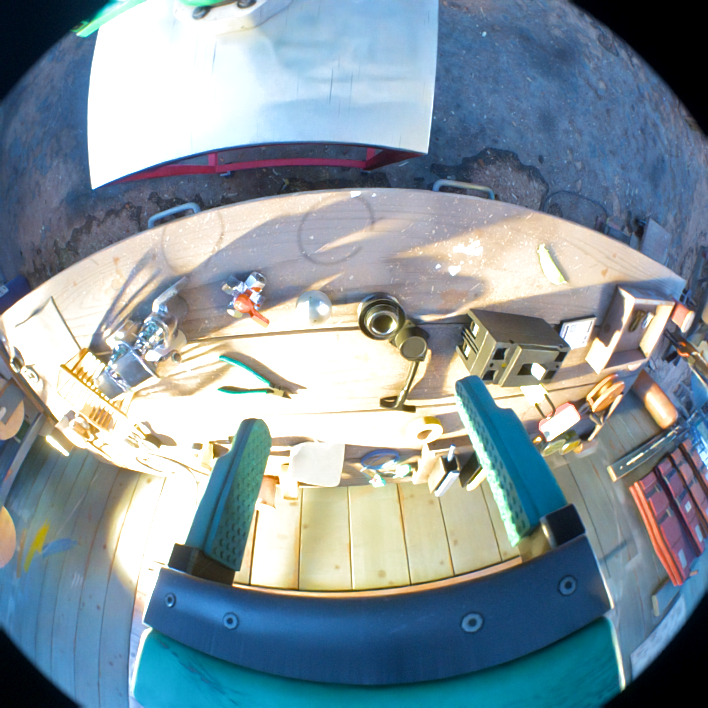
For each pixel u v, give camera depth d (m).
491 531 0.548
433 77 0.181
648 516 0.320
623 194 0.649
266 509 0.582
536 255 0.256
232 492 0.085
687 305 0.886
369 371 0.384
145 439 0.489
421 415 0.461
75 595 0.278
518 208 0.219
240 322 0.321
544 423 0.514
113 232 0.853
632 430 0.656
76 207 0.699
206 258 0.259
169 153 0.235
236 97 0.198
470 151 0.739
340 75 0.188
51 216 0.663
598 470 0.587
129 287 0.269
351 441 0.510
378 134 0.250
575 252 0.243
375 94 0.209
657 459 0.495
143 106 0.167
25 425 0.573
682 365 1.739
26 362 0.337
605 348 0.318
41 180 0.483
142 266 0.253
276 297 0.300
